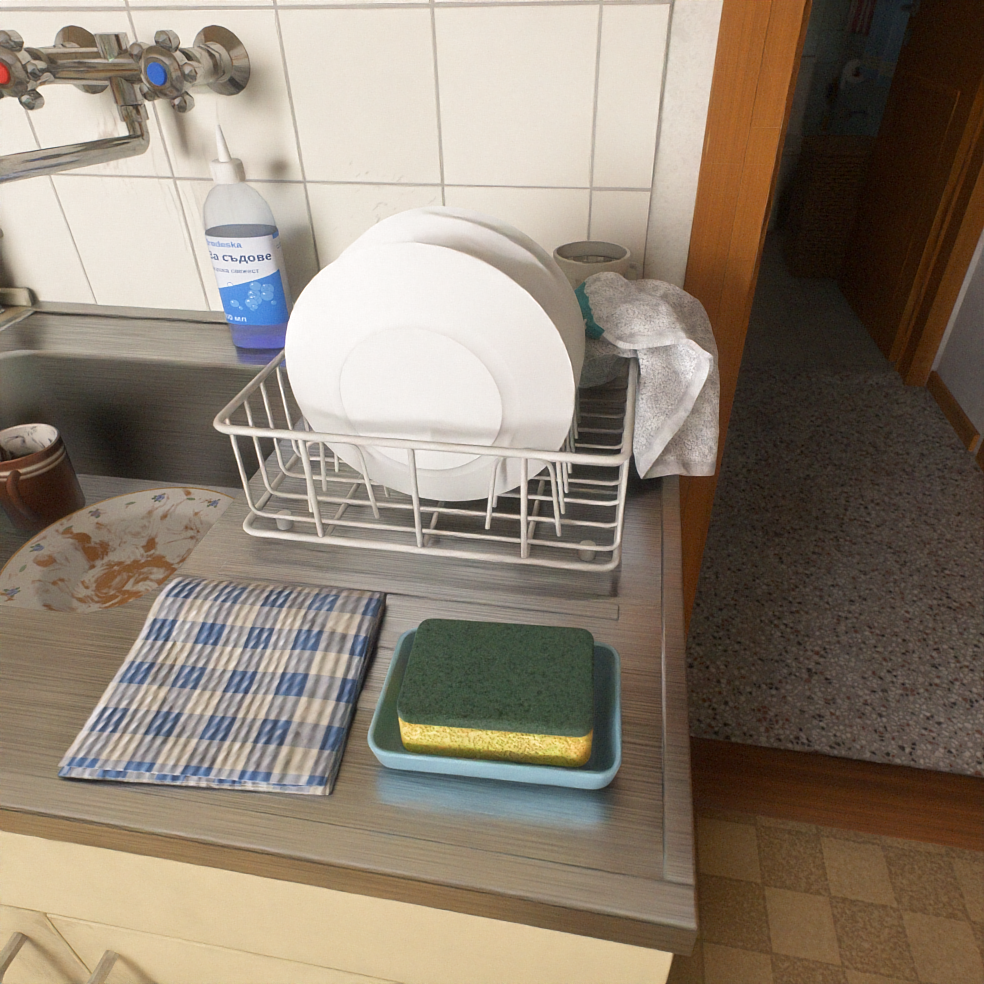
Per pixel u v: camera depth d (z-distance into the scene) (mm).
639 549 500
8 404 806
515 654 370
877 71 3181
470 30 652
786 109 666
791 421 2327
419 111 698
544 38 646
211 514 736
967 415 2221
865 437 2239
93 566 712
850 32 3574
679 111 664
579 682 354
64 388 809
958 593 1675
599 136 683
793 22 603
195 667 410
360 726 386
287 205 776
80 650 434
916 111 2556
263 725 379
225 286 744
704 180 683
